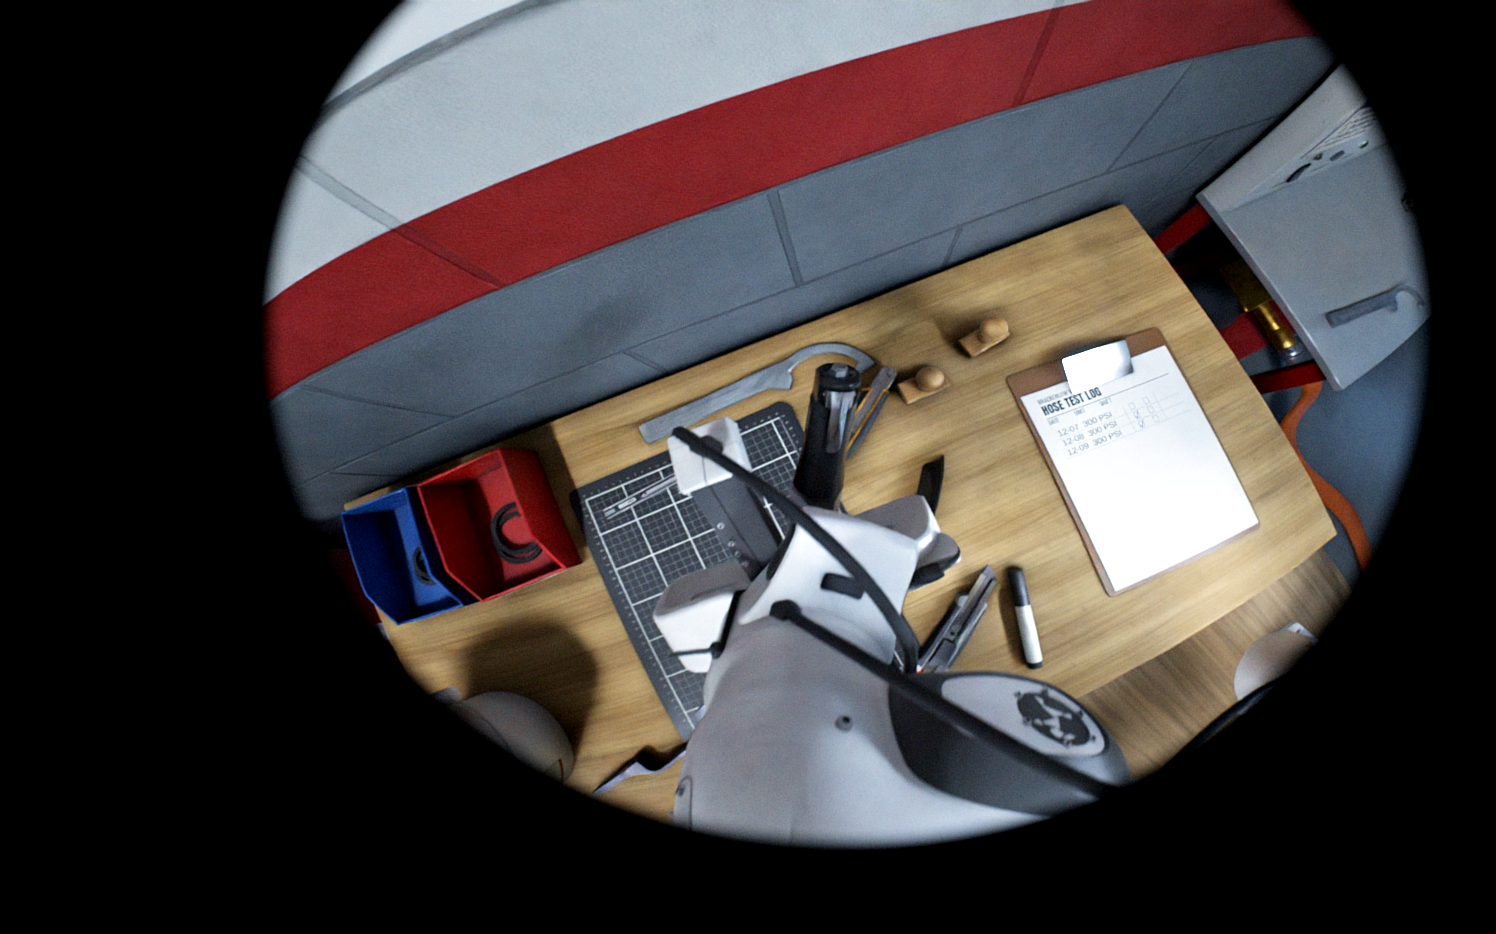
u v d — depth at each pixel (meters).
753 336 0.660
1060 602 0.551
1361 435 1.459
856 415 0.609
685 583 0.343
